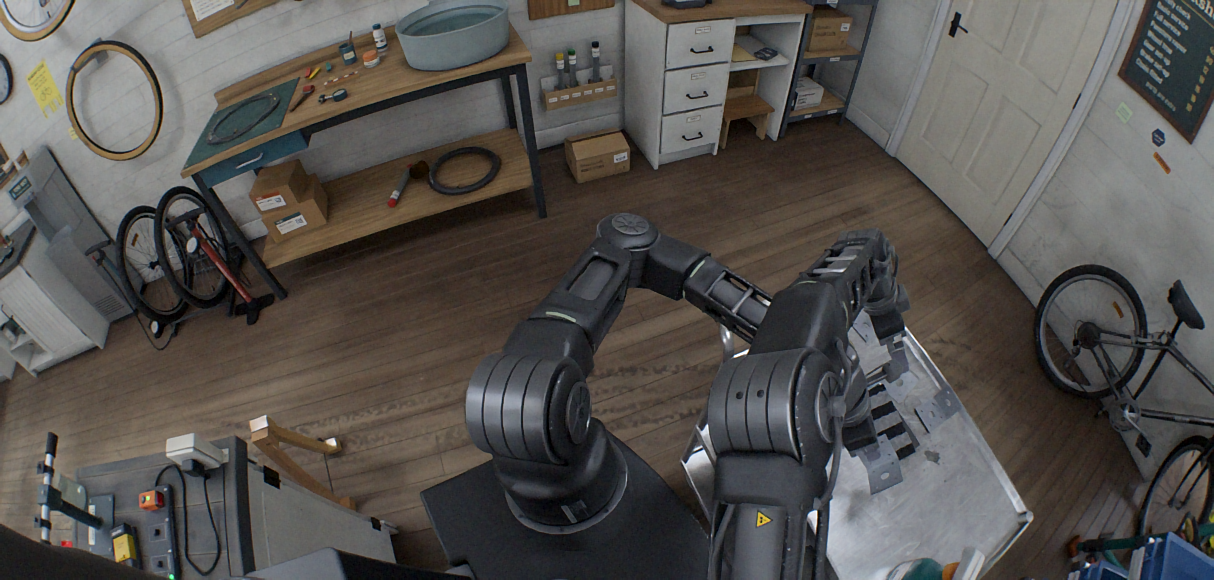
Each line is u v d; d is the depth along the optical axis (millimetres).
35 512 784
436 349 1785
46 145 1091
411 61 1550
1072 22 1169
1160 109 853
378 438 1518
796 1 2055
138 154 1441
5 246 1003
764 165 2542
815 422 286
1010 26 1522
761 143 2686
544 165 2554
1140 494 971
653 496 539
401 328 1849
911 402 787
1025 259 1838
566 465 436
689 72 2096
